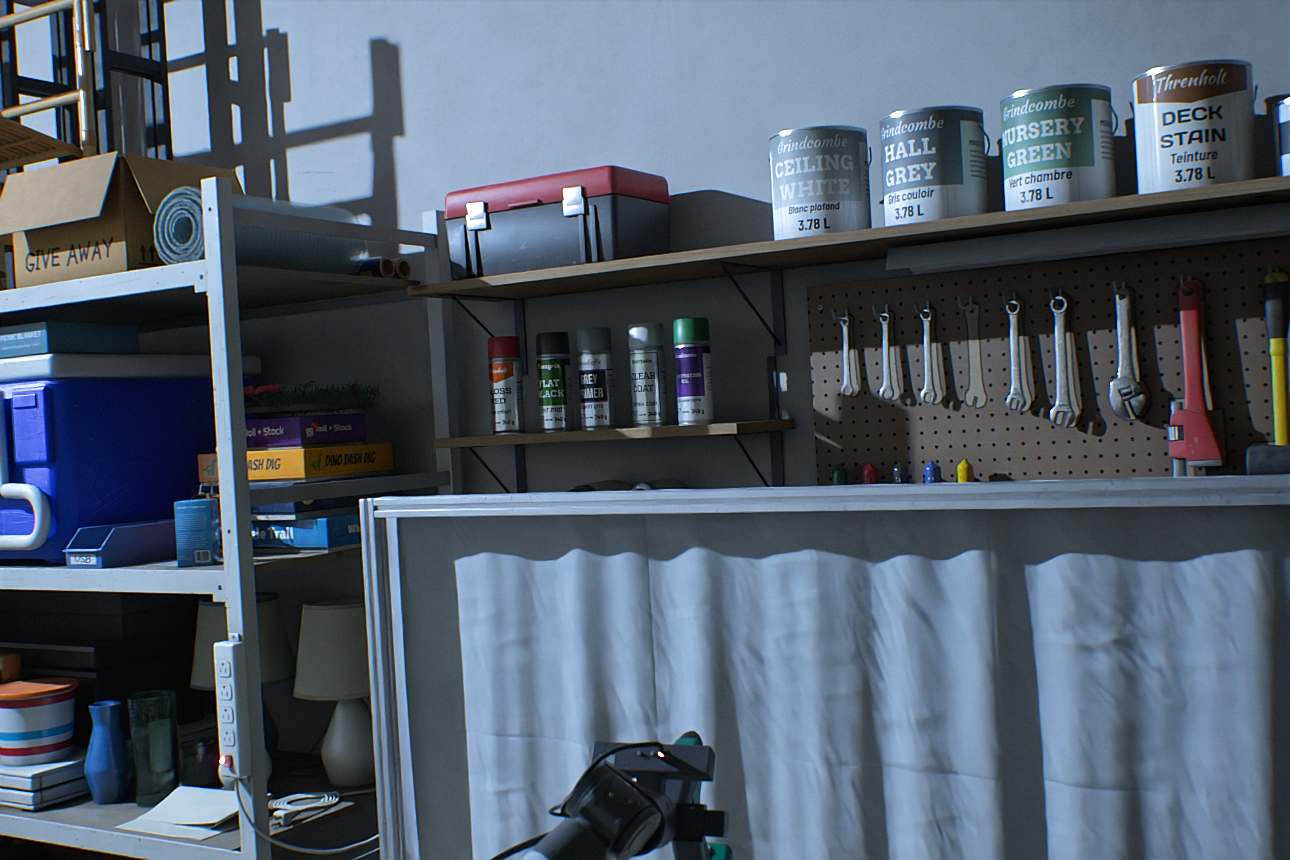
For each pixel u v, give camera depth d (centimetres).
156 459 298.7
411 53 309.2
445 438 278.4
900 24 251.0
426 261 298.3
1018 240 221.0
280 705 337.7
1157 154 208.9
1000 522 174.4
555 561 210.8
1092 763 169.0
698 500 192.1
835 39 257.5
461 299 288.6
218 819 264.0
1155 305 225.9
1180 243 219.5
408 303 312.3
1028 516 173.4
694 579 196.7
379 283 291.5
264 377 336.3
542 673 213.0
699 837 141.8
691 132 273.8
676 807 143.3
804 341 263.0
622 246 255.7
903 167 228.6
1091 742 169.1
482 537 216.8
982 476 241.7
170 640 324.1
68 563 274.0
